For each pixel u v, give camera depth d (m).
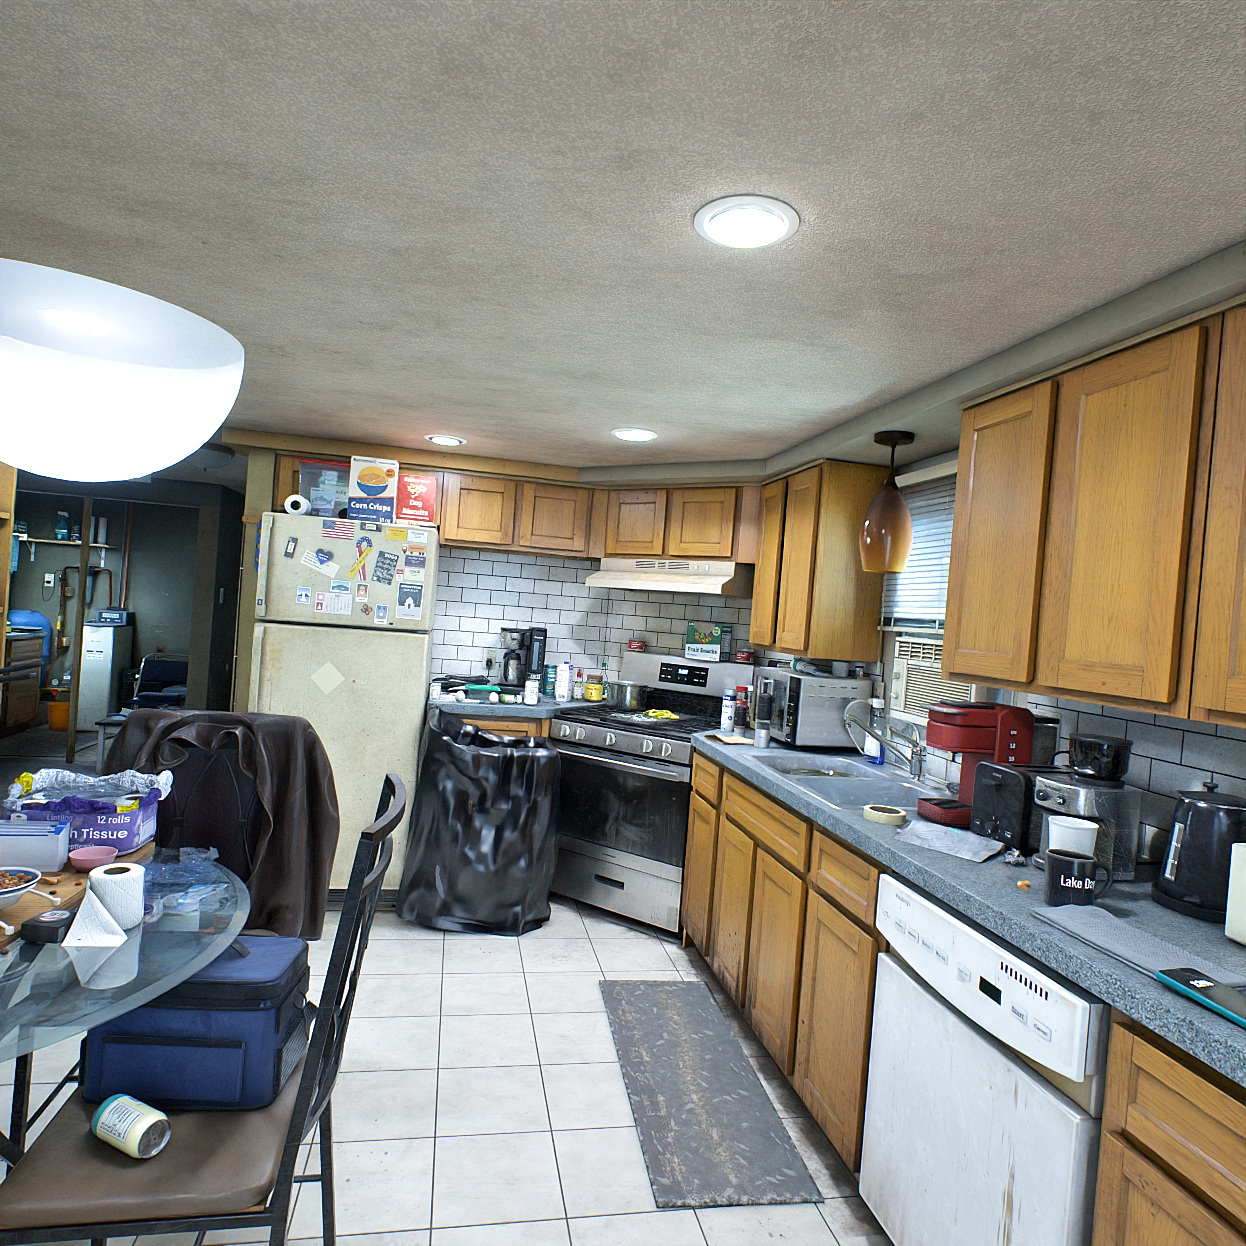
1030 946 1.341
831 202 1.335
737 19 0.946
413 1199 1.842
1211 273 1.406
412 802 3.452
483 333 2.122
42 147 1.357
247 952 1.487
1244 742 1.652
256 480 3.758
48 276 1.955
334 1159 1.952
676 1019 2.742
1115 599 1.619
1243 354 1.380
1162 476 1.523
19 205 1.582
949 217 1.354
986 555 2.029
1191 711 1.449
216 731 2.228
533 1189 1.904
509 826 3.320
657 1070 2.425
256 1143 1.313
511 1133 2.101
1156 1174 1.095
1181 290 1.464
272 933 2.121
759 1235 1.815
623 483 3.968
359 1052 2.414
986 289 1.619
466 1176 1.929
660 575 3.840
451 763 3.303
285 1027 1.457
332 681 3.373
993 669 1.959
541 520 4.037
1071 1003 1.240
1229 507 1.385
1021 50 0.960
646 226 1.468
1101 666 1.633
